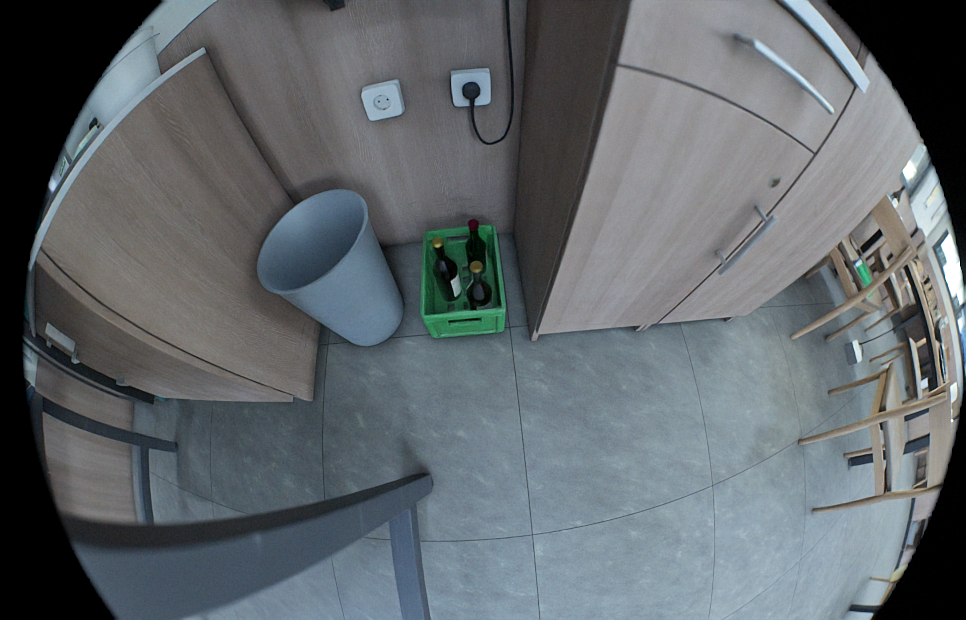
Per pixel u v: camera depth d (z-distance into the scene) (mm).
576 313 640
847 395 710
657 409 762
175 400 748
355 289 571
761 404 746
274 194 589
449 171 719
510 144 652
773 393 757
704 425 736
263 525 146
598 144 244
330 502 278
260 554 120
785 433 695
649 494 671
